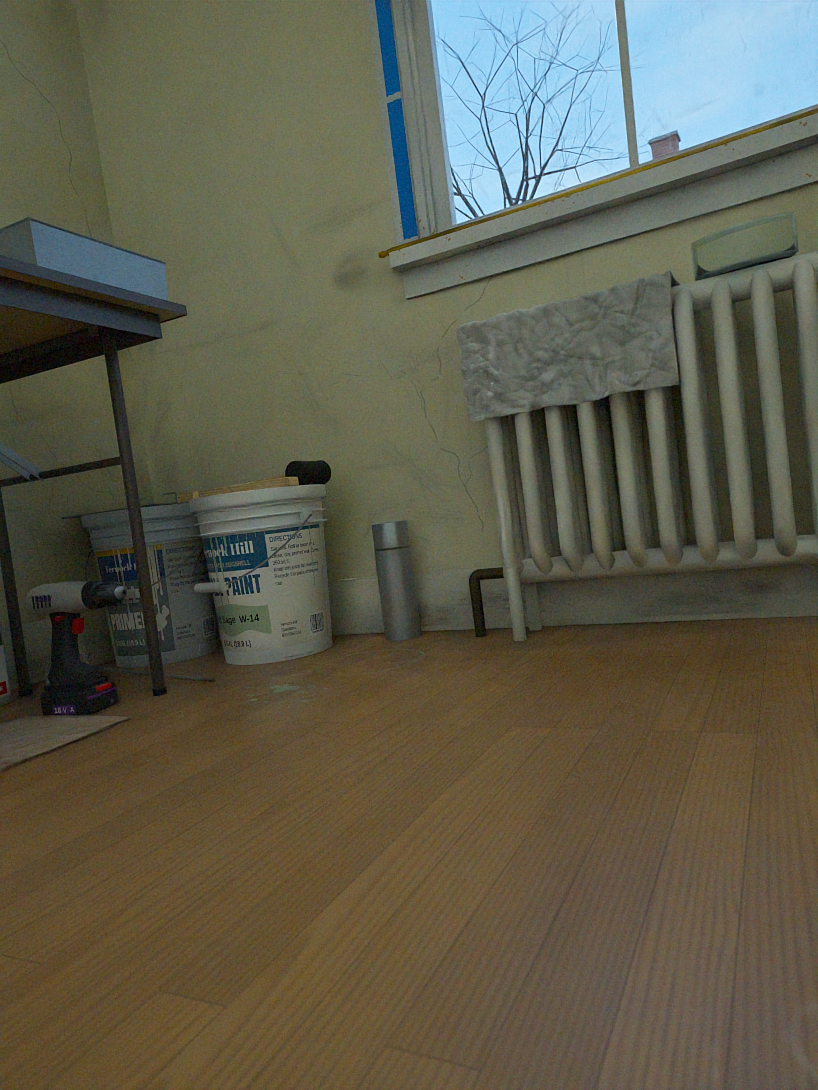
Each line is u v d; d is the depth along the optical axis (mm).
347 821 720
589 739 866
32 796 925
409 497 1766
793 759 739
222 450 2006
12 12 1897
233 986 487
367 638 1768
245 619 1607
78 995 502
